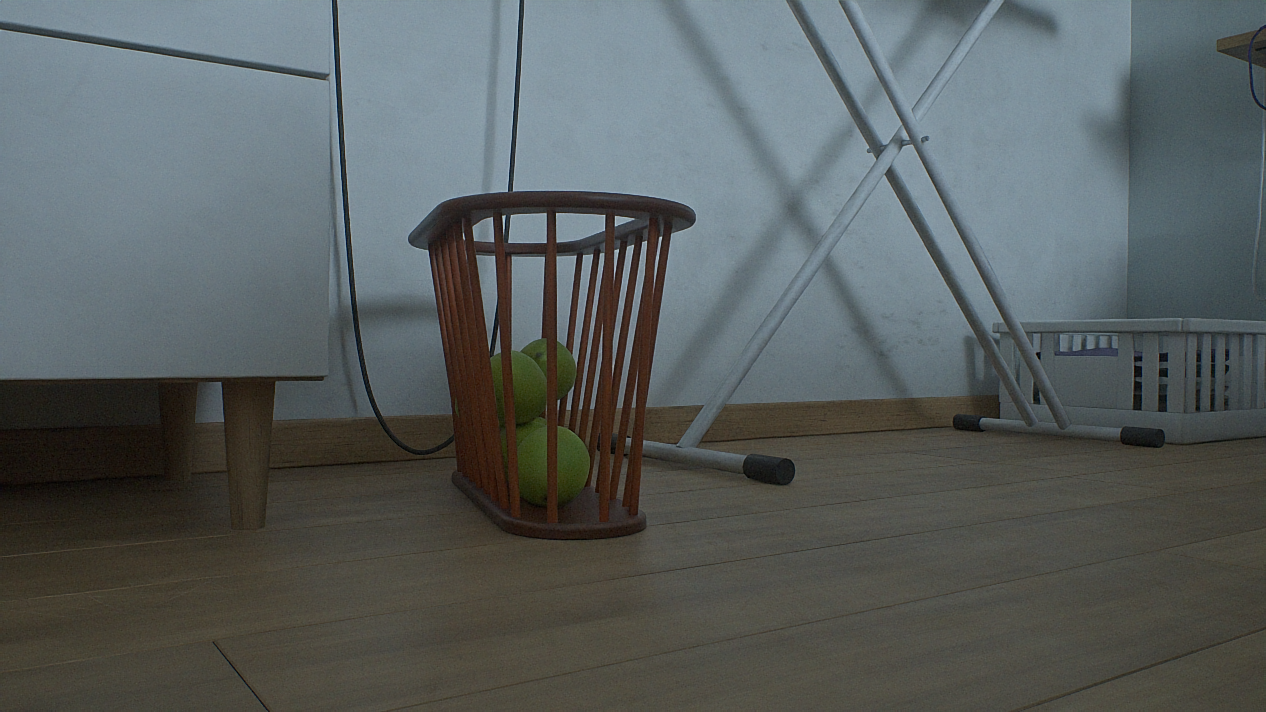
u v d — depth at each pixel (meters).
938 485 1.069
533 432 0.839
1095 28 2.121
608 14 1.425
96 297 0.681
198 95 0.715
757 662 0.466
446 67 1.286
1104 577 0.645
